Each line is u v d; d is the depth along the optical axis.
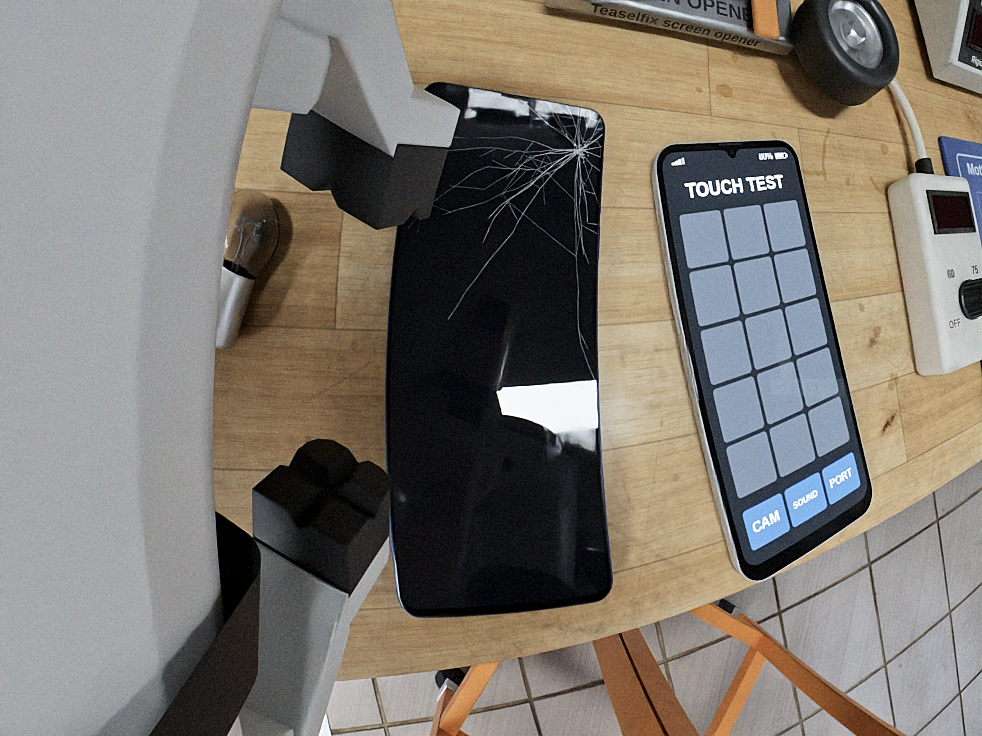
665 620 0.750
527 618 0.105
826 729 0.833
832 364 0.203
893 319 0.246
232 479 0.057
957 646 1.149
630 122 0.187
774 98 0.240
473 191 0.131
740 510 0.156
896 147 0.290
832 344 0.206
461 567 0.094
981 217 0.319
